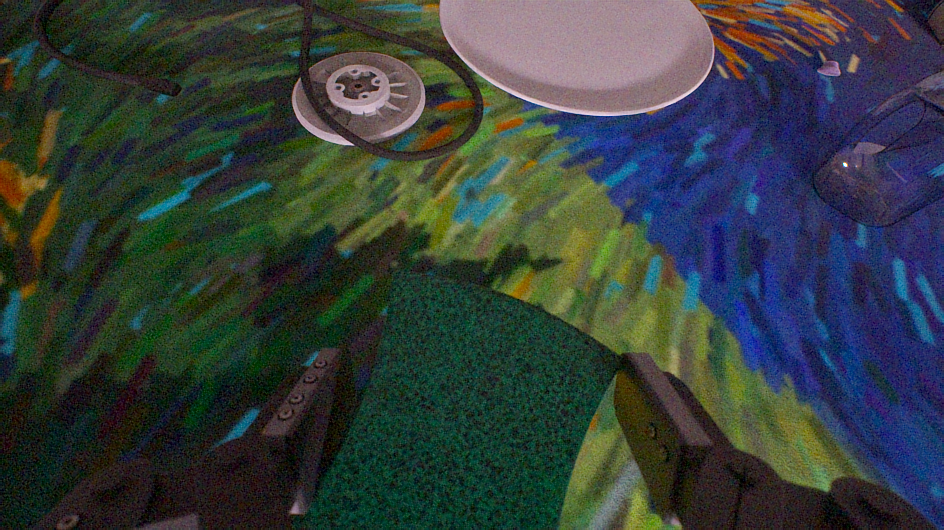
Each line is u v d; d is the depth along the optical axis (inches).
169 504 2.86
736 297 11.05
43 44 13.60
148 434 8.59
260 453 3.04
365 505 3.70
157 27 14.82
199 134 12.56
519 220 11.80
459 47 14.47
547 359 4.31
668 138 13.79
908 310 11.20
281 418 3.45
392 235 11.28
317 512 3.65
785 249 11.91
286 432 3.30
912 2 19.12
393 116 13.18
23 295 9.83
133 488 2.75
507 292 10.68
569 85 14.05
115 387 8.98
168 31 14.75
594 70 14.46
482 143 13.13
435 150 12.47
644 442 3.87
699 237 11.92
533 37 15.13
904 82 16.13
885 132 14.64
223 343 9.59
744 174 13.22
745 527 2.47
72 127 12.37
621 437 9.16
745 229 12.17
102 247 10.55
